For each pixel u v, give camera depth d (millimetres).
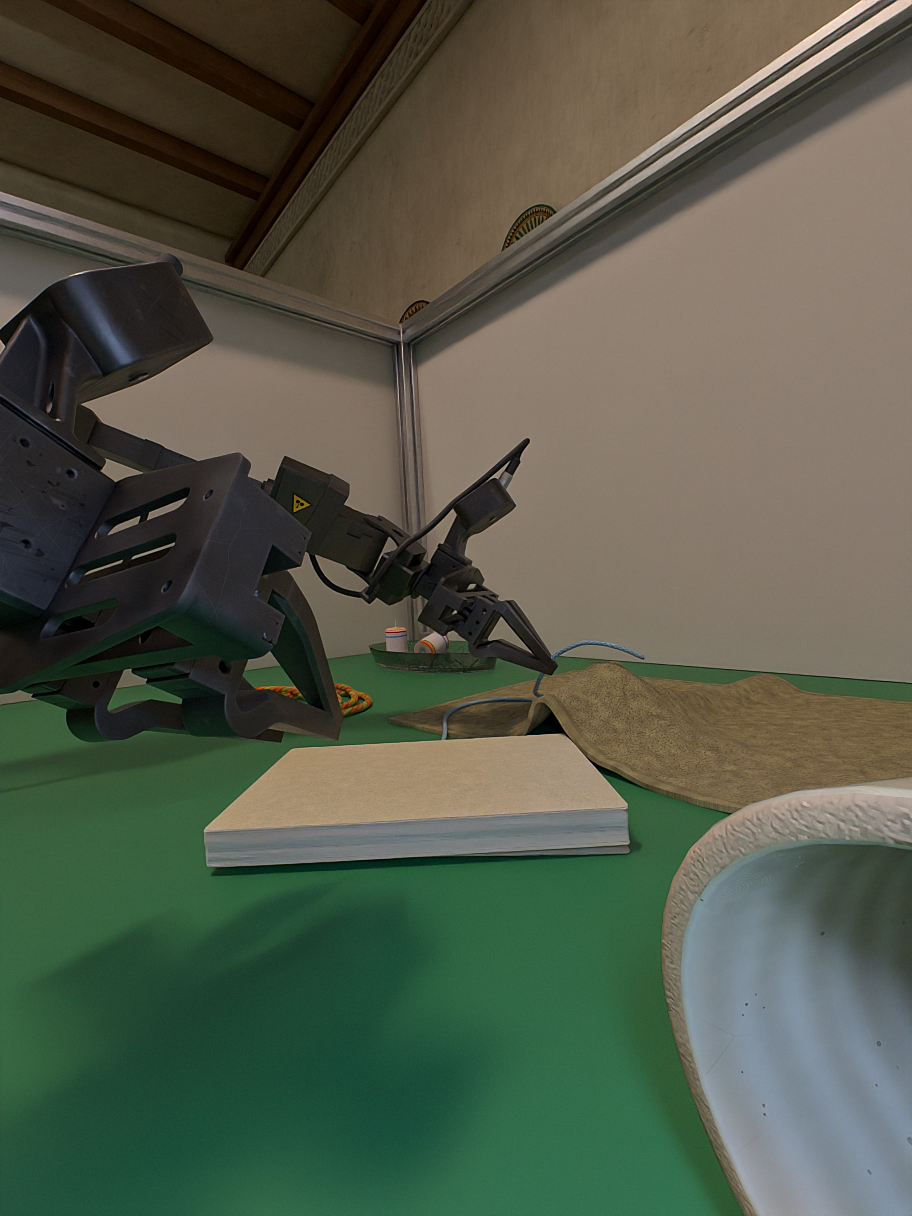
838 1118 95
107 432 418
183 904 236
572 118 1529
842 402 616
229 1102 140
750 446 695
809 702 516
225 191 3202
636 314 801
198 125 2734
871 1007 101
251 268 3420
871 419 596
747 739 413
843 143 594
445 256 1996
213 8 2180
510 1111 134
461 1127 131
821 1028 99
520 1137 128
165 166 2984
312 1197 117
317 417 1095
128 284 156
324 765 356
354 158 2425
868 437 600
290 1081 146
